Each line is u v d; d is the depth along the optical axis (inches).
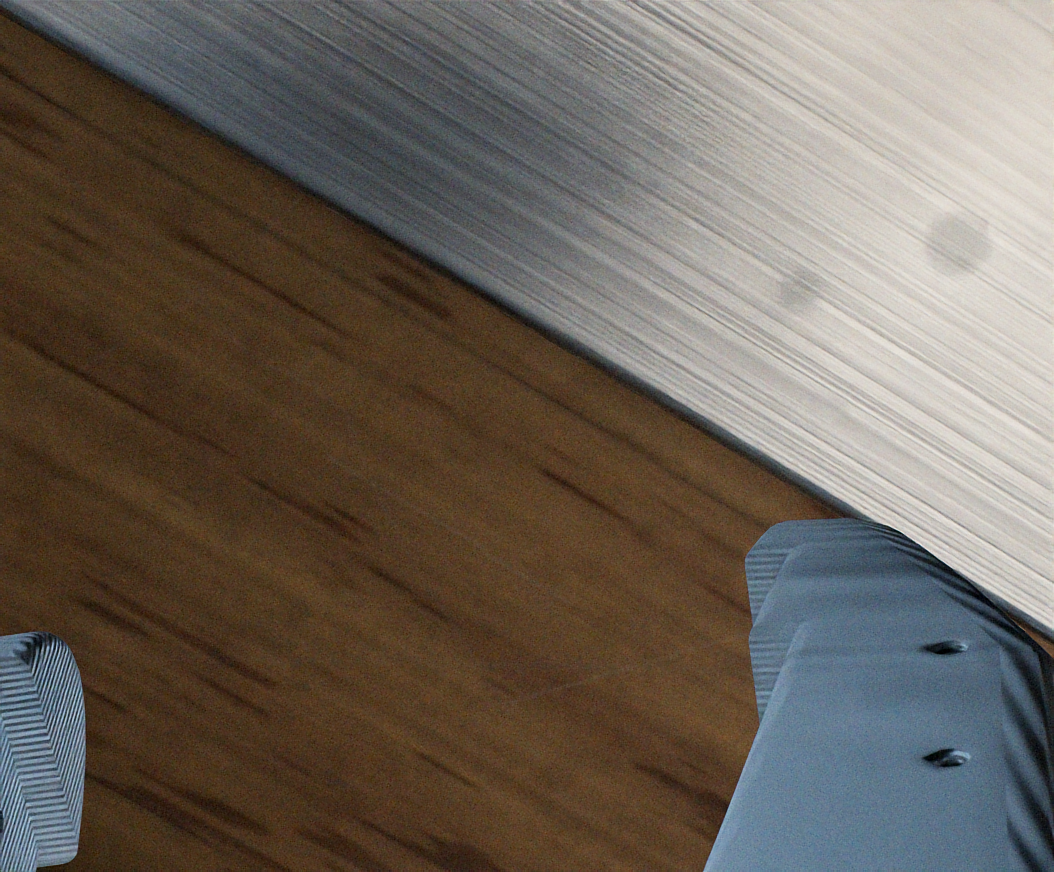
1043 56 6.51
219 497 7.26
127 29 6.66
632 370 6.88
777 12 6.52
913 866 3.63
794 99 6.60
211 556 7.33
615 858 7.57
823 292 6.77
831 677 4.25
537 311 6.84
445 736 7.47
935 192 6.66
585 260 6.79
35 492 7.29
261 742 7.52
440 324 7.04
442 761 7.50
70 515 7.31
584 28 6.57
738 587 7.25
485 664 7.38
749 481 7.14
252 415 7.17
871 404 6.87
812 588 4.61
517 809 7.54
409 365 7.09
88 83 6.87
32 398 7.20
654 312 6.82
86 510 7.30
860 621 4.44
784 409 6.89
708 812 7.50
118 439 7.22
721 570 7.23
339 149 6.73
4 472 7.28
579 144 6.68
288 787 7.56
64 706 5.28
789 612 4.52
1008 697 4.07
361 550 7.29
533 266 6.80
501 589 7.30
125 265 7.04
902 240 6.71
